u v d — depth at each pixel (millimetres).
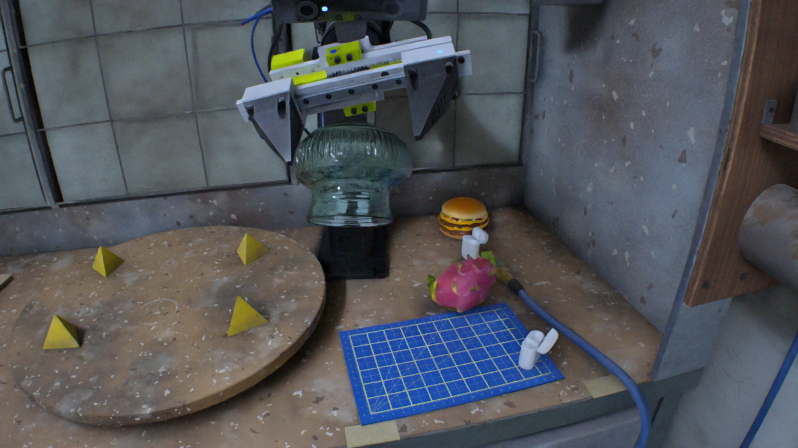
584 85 800
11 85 766
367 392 569
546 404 546
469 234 933
